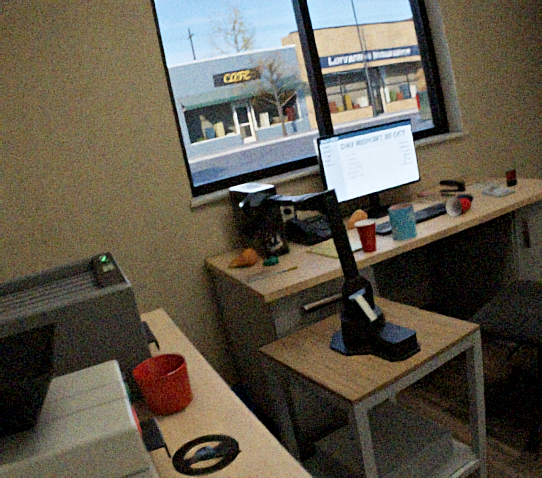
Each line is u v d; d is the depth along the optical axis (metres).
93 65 2.055
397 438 1.608
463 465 1.539
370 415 1.773
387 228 2.166
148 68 2.158
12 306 0.990
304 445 1.915
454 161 2.928
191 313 2.378
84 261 1.168
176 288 2.335
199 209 2.337
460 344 1.428
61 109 2.024
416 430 1.625
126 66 2.116
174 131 2.244
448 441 1.582
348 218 2.563
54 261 2.089
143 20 2.117
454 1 2.811
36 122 1.986
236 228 2.422
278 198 1.642
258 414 2.390
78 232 2.120
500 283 2.429
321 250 2.076
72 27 1.991
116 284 0.896
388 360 1.386
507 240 2.314
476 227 2.484
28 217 2.020
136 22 2.105
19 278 1.109
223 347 2.465
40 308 0.830
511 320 1.744
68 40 1.993
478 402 1.506
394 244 1.981
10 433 0.552
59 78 2.002
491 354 2.444
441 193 2.609
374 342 1.443
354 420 1.255
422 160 2.827
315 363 1.465
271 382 1.633
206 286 2.394
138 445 0.548
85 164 2.099
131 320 0.892
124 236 2.208
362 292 1.529
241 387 2.041
